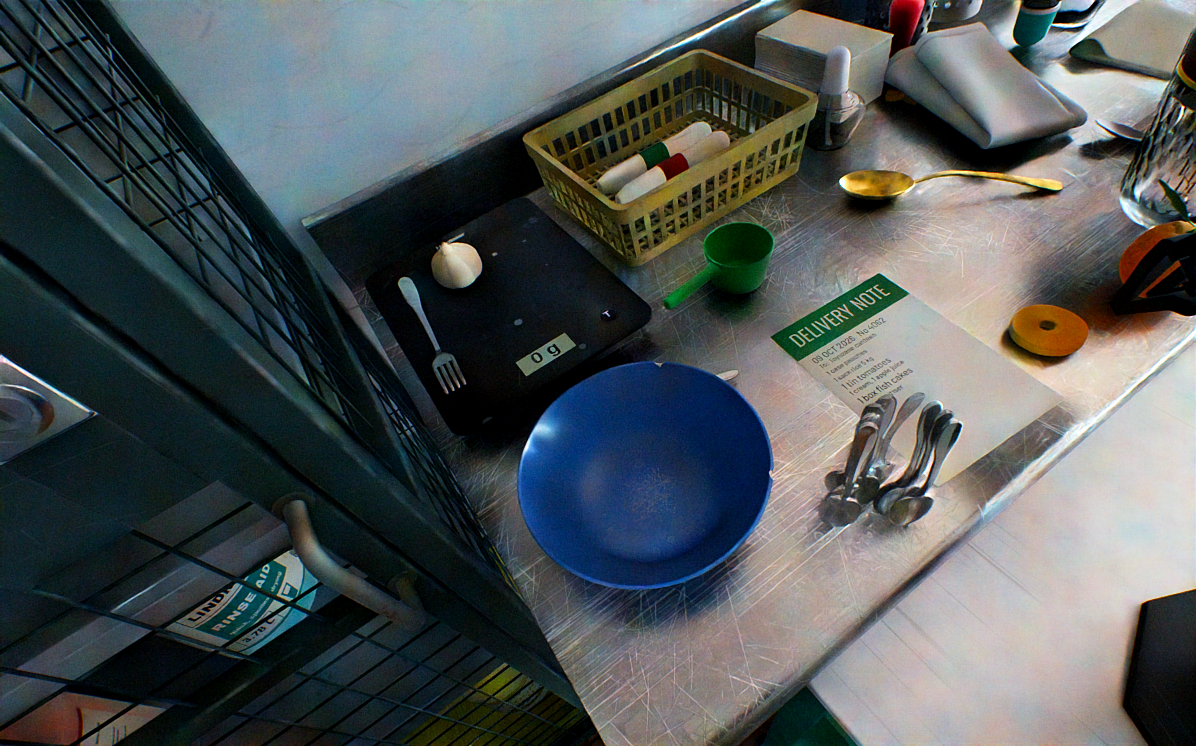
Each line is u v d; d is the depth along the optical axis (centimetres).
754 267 57.1
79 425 22.4
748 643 40.4
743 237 62.0
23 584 25.2
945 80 70.1
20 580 25.0
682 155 72.7
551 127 72.5
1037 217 60.7
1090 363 49.2
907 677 42.9
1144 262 38.5
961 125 68.4
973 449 46.1
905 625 45.0
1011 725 40.1
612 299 59.4
